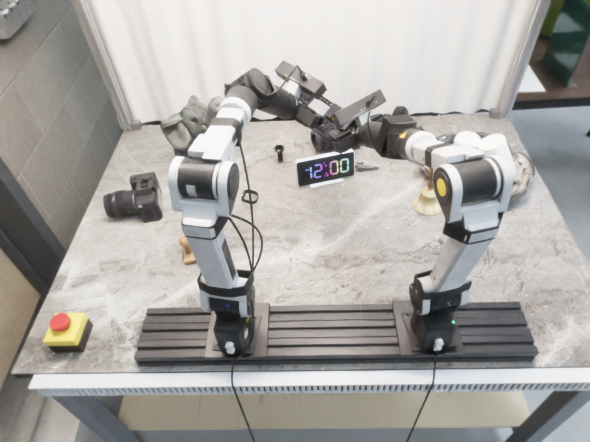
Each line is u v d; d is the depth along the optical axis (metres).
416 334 0.906
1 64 1.313
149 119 1.564
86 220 1.247
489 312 0.950
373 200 1.252
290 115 0.922
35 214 1.438
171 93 1.466
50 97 1.565
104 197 1.203
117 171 1.389
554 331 0.957
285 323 0.953
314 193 1.282
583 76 1.748
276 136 1.477
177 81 1.439
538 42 1.954
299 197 1.274
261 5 1.264
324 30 1.322
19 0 1.339
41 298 1.700
